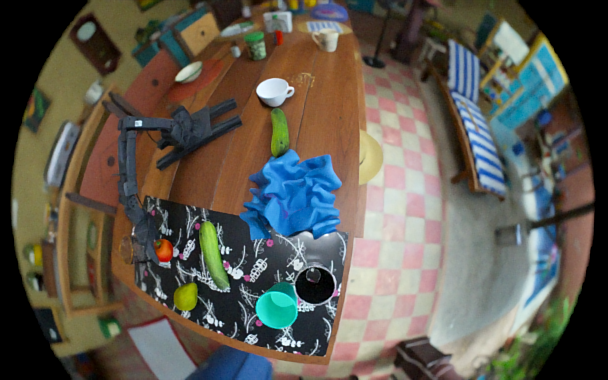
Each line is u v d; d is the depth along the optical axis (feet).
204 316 1.104
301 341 1.053
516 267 2.835
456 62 2.938
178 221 1.314
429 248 3.492
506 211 3.509
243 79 1.726
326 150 1.428
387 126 4.354
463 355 2.654
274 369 2.864
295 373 2.825
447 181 3.896
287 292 0.933
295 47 1.897
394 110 4.508
